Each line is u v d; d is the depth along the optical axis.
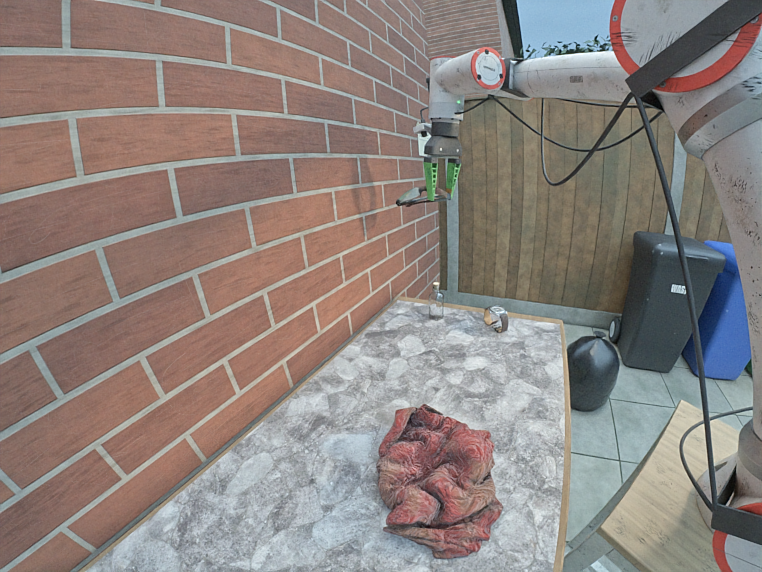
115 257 0.248
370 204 0.724
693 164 1.184
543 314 2.165
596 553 0.223
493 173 1.985
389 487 0.286
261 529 0.261
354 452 0.378
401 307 0.820
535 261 2.065
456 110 0.523
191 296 0.344
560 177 1.739
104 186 0.223
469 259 2.349
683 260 0.136
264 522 0.270
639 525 0.204
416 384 0.511
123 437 0.254
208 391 0.375
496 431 0.385
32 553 0.121
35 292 0.171
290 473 0.343
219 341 0.390
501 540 0.232
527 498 0.274
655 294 1.208
